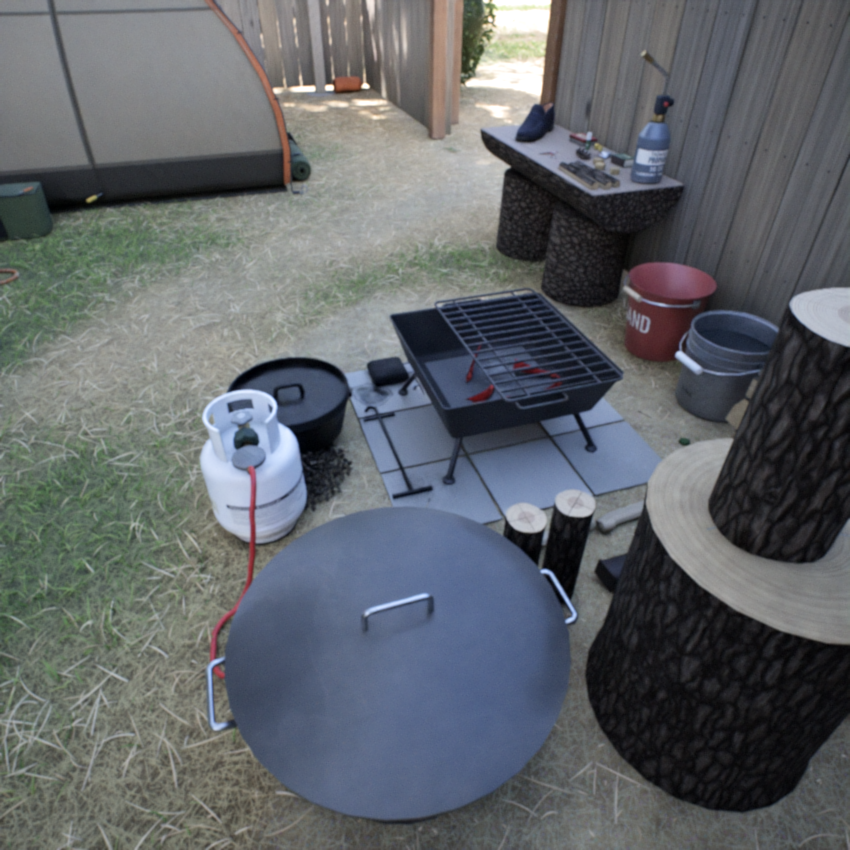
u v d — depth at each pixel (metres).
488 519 1.411
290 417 1.494
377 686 0.809
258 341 2.055
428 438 1.642
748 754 0.846
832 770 0.989
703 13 1.824
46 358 1.977
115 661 1.137
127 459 1.587
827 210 1.576
